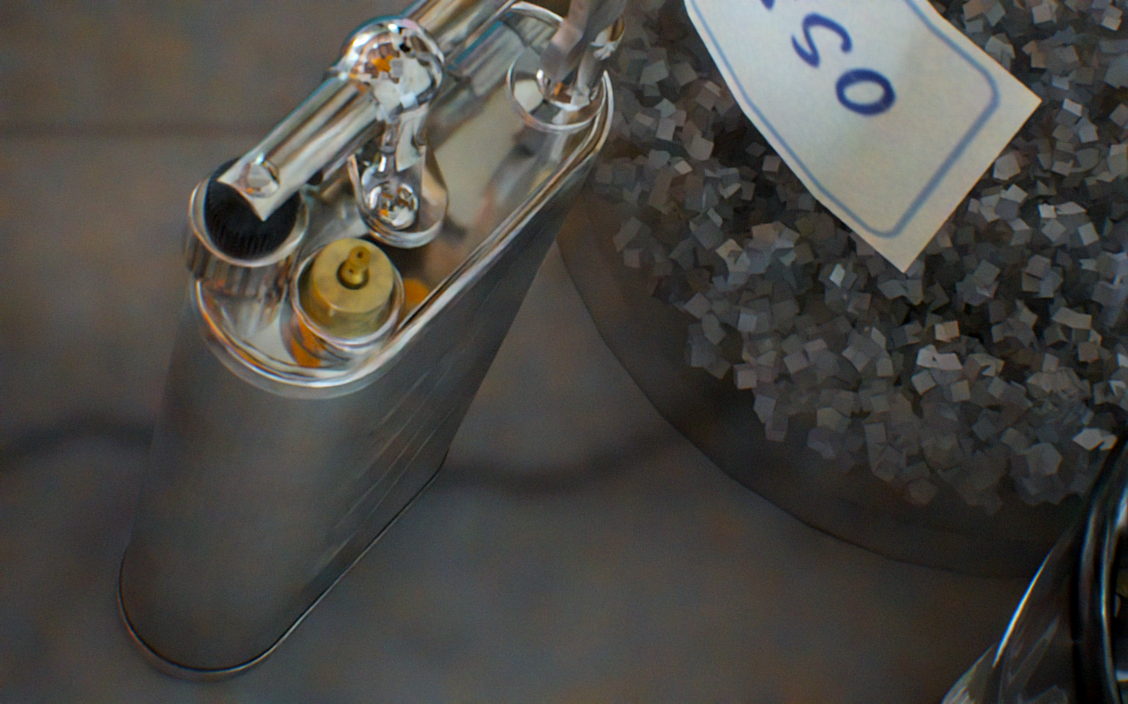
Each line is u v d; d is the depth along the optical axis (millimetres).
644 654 205
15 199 210
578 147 156
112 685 193
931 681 210
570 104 157
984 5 220
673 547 210
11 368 203
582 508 210
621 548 209
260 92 220
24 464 199
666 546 210
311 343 145
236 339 145
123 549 198
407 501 202
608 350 217
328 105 143
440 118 155
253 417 150
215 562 172
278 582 177
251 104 219
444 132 155
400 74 144
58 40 218
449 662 201
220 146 217
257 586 176
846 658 209
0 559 195
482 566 205
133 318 207
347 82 144
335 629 200
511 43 159
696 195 198
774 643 208
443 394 175
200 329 147
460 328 160
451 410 185
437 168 152
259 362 144
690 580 209
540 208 154
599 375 216
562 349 216
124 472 201
